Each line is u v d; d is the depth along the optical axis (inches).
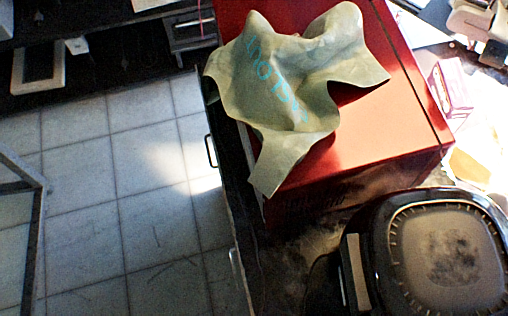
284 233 44.45
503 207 51.47
